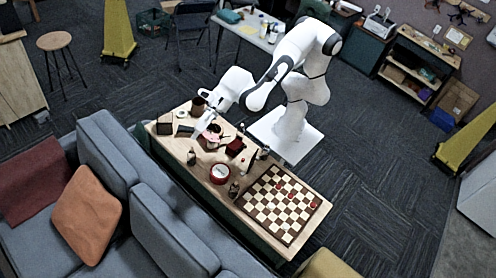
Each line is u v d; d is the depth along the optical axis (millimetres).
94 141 1285
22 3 3131
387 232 2218
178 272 1148
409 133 3203
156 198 1173
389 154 2872
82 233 1195
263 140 1535
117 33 2704
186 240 1074
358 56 3756
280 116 1566
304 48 984
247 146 1365
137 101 2649
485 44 2913
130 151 1347
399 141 3056
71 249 1277
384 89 3753
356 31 3580
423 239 2229
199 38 3368
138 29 3492
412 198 2524
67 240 1224
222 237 1160
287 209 1163
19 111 2099
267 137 1555
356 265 1975
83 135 1317
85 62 2894
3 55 1743
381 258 2045
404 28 3193
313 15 2224
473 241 2304
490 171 2277
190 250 1049
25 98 2082
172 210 1187
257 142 2606
